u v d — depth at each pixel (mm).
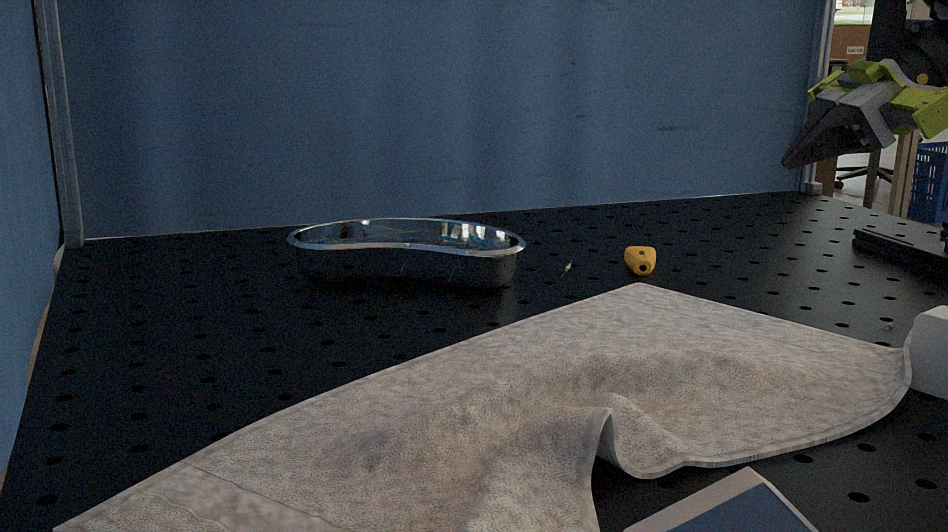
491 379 713
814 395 691
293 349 780
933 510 547
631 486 568
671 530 357
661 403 675
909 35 715
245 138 1150
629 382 682
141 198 1126
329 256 928
